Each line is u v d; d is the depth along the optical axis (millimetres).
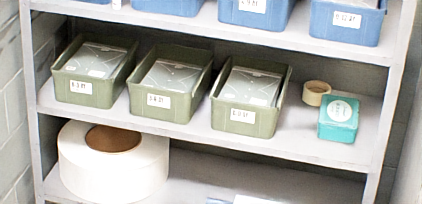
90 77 2432
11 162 2562
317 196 2784
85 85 2457
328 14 2127
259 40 2181
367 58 2127
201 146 2991
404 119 2710
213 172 2876
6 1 2308
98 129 2842
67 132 2787
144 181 2677
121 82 2563
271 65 2597
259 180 2849
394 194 2729
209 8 2315
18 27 2431
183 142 3002
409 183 2288
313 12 2137
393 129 2743
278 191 2798
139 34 2796
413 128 2469
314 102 2587
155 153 2708
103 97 2468
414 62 2586
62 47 2845
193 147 3003
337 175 2908
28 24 2341
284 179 2862
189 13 2236
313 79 2718
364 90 2690
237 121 2389
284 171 2905
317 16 2139
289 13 2246
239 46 2725
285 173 2895
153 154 2702
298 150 2365
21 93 2547
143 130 2448
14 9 2375
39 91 2577
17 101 2526
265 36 2174
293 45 2163
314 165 2909
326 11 2120
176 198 2732
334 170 2899
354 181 2873
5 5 2307
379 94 2664
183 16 2247
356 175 2887
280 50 2689
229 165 2919
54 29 2734
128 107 2522
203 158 2949
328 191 2813
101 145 2890
